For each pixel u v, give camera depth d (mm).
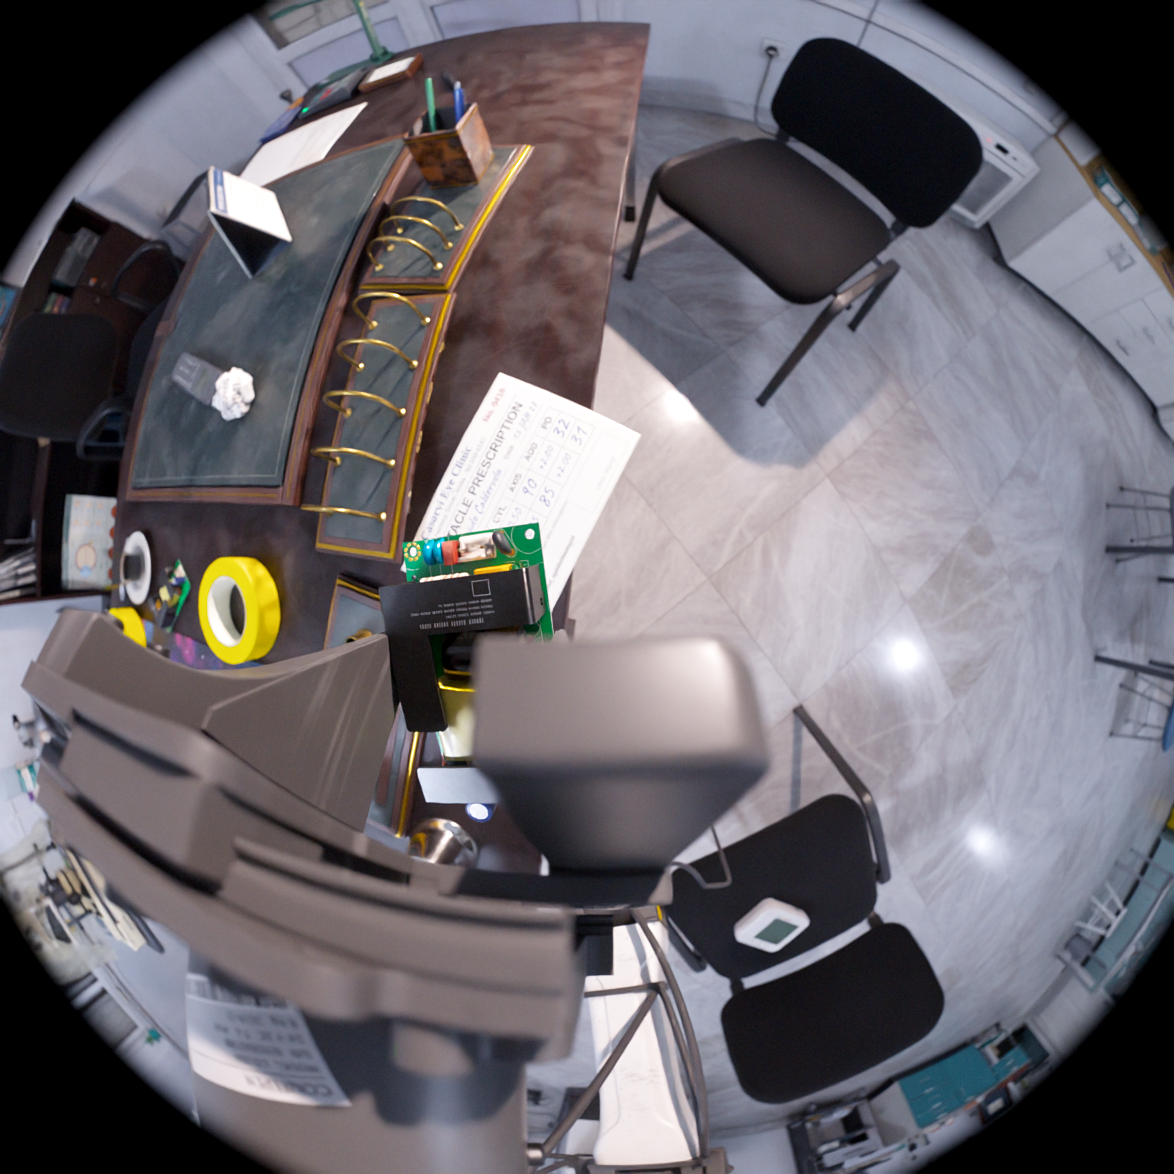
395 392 351
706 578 1123
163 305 659
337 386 393
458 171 324
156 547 423
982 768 1095
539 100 355
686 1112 120
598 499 385
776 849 689
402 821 401
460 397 386
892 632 1098
